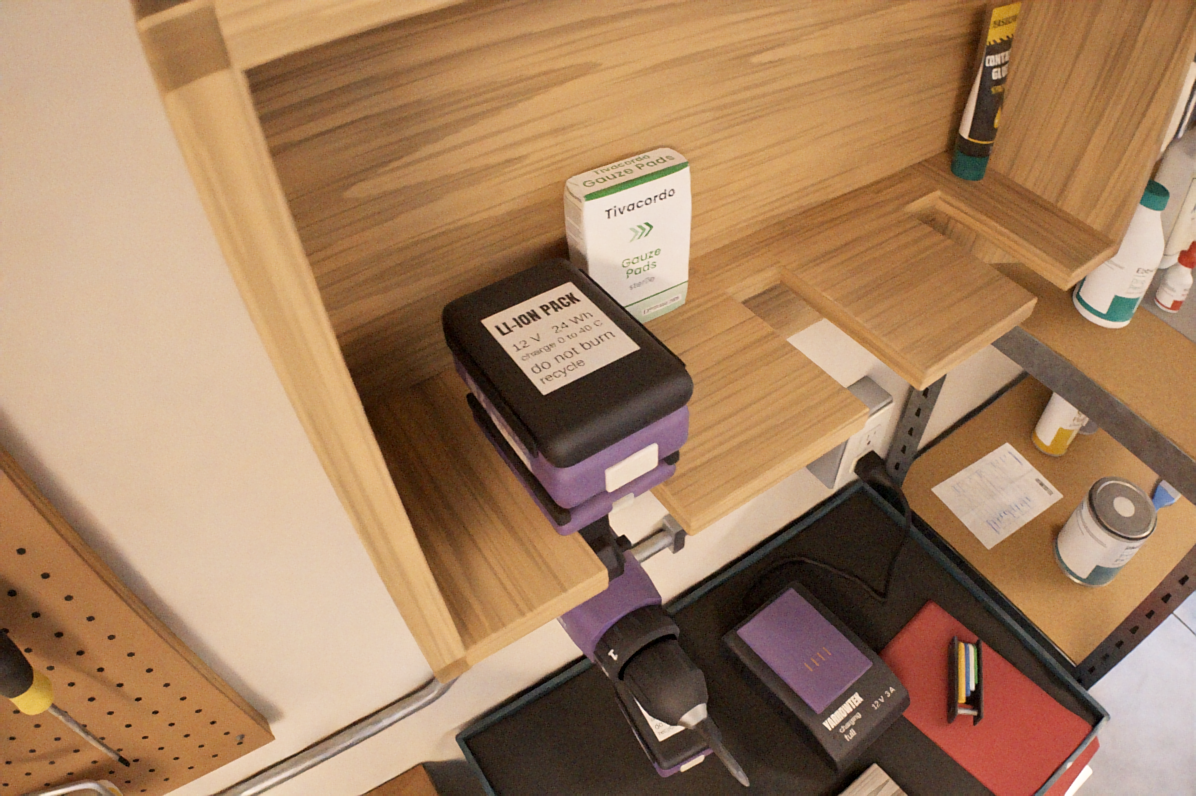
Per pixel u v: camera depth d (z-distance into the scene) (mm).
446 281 416
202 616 491
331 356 193
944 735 780
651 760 771
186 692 491
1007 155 580
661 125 431
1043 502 1037
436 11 315
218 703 520
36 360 318
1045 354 733
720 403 426
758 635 827
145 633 434
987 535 1007
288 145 316
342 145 332
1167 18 404
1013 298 480
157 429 385
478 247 414
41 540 349
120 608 410
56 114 262
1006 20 495
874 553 957
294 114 309
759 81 451
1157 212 648
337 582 552
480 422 411
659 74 407
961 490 1063
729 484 387
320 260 362
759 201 524
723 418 418
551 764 793
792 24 435
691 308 484
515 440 350
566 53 367
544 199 419
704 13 396
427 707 758
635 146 431
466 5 321
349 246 367
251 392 408
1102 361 708
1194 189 720
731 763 415
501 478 397
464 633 336
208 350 376
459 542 370
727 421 417
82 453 363
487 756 801
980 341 460
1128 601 910
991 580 958
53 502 368
